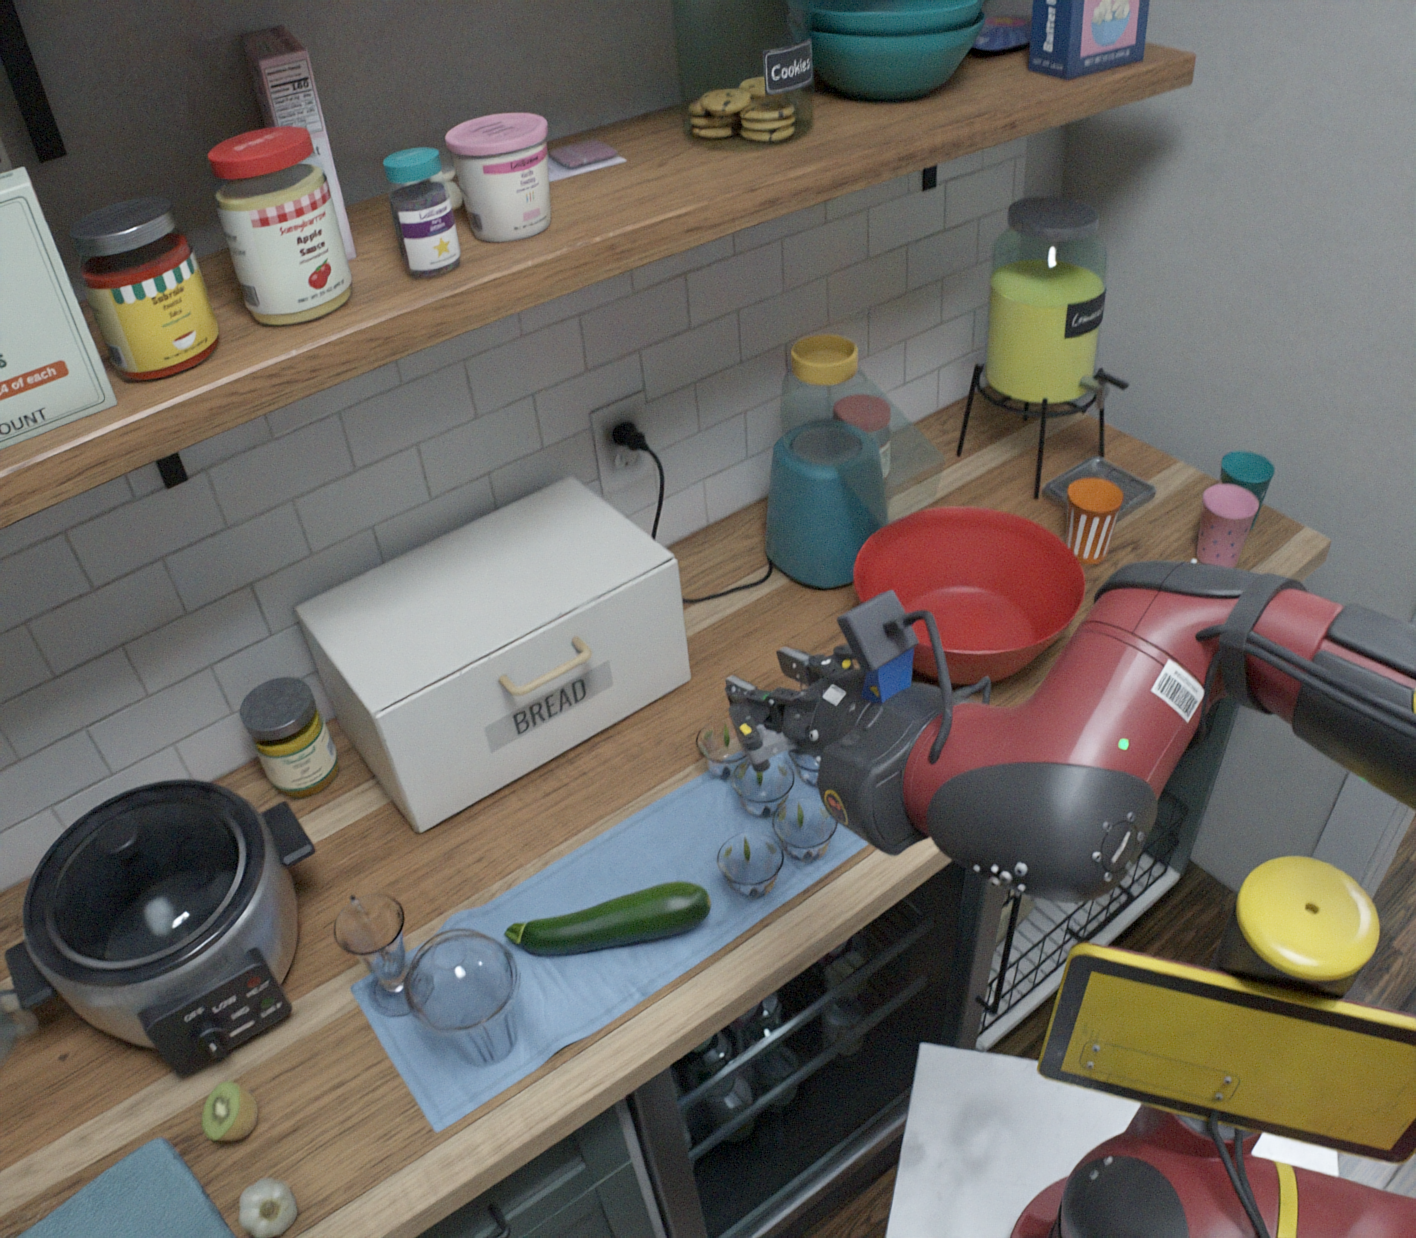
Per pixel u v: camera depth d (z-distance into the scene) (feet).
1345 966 1.925
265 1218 2.947
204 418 2.753
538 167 3.150
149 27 2.983
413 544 4.429
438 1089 3.334
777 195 3.540
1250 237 5.092
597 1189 3.903
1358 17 4.211
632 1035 3.454
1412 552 5.106
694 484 5.222
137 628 3.845
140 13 2.950
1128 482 5.407
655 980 3.597
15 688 3.649
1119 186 5.556
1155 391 5.972
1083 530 4.912
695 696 4.565
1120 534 5.177
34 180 2.992
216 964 3.223
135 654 3.886
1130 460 5.623
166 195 3.249
